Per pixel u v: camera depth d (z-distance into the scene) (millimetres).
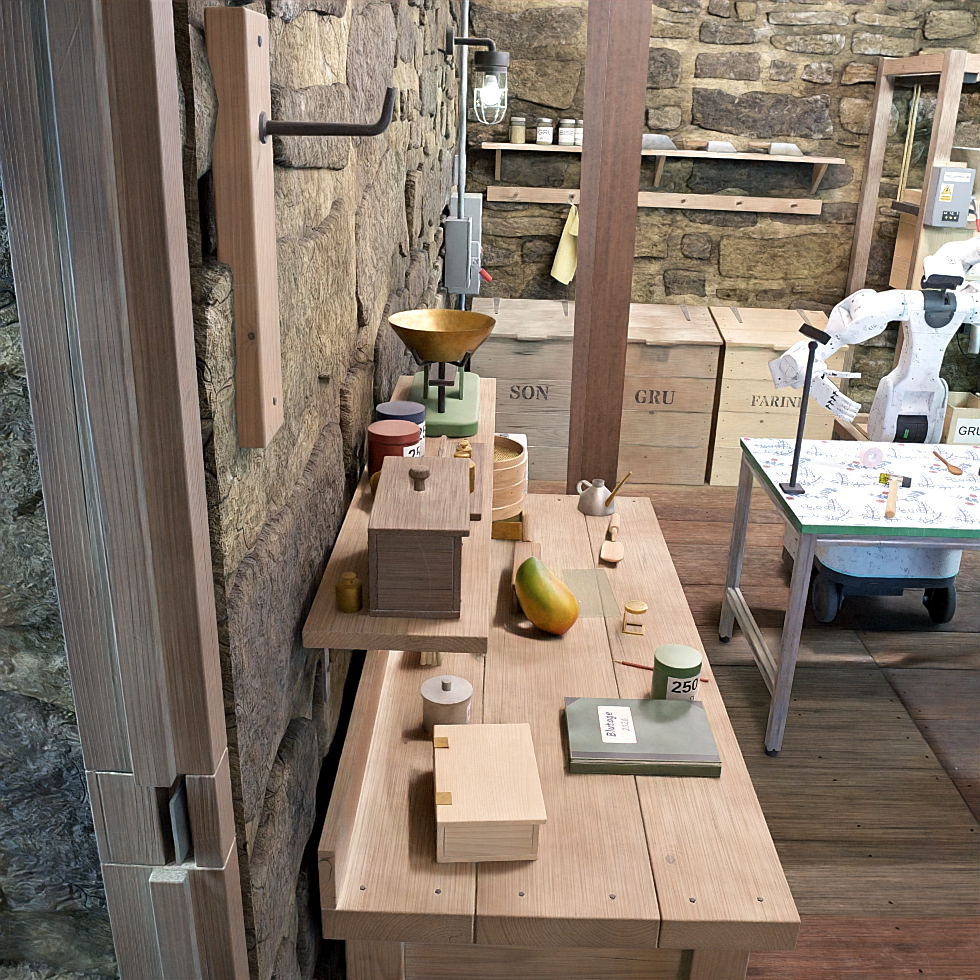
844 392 5255
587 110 3001
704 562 4141
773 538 4398
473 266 3873
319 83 1124
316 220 1166
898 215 5020
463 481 1178
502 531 2179
